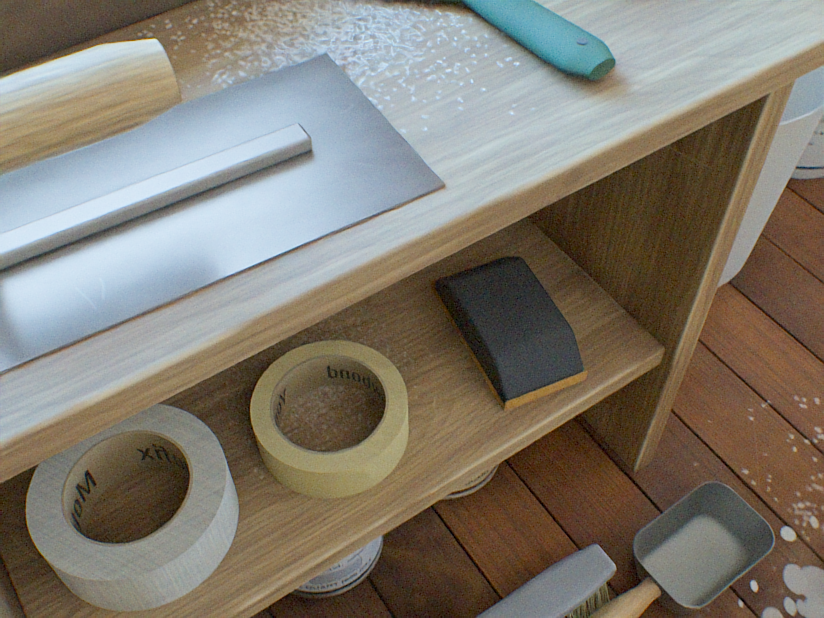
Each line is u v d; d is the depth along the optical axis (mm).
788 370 903
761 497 816
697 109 449
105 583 537
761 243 1012
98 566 540
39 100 329
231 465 637
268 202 400
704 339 929
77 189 406
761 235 1020
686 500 771
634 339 704
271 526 607
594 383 678
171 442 594
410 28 485
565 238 753
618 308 723
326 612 753
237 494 622
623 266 699
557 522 805
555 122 435
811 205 1053
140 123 353
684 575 769
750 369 905
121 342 354
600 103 444
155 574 542
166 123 434
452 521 804
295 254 382
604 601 757
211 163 404
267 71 462
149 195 392
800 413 872
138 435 601
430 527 800
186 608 572
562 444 852
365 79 457
